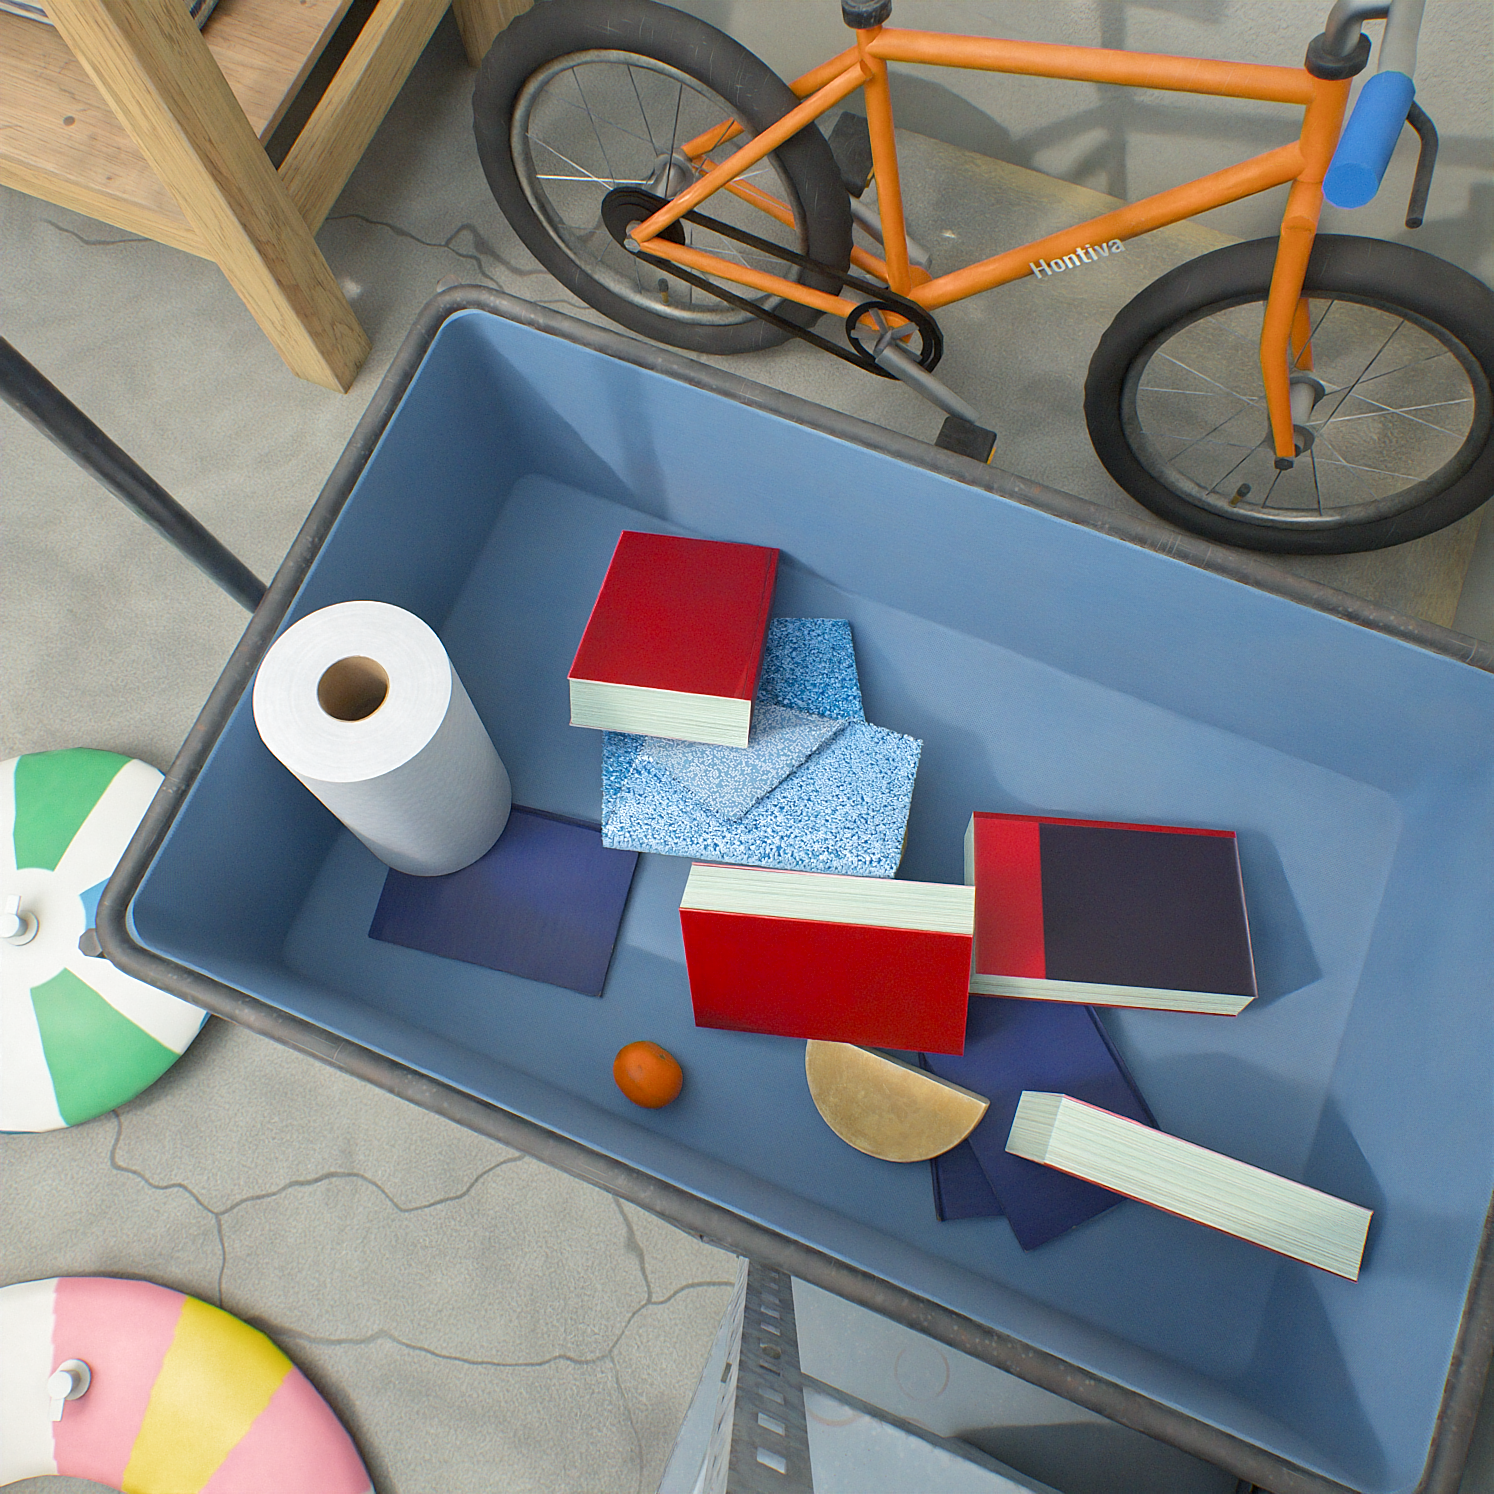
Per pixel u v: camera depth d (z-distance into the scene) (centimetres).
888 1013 87.2
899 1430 62.3
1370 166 71.1
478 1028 95.2
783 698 95.9
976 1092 91.0
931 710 101.0
